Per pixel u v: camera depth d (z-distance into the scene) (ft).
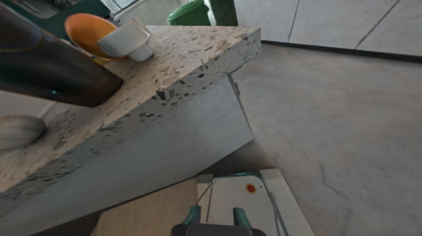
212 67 0.317
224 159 2.688
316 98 2.698
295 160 2.181
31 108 0.611
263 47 4.661
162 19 6.889
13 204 0.361
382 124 2.013
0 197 0.314
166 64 0.387
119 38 0.381
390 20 2.057
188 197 2.511
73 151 0.312
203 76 0.327
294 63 3.563
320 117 2.439
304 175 2.014
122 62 0.682
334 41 2.881
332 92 2.640
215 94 0.498
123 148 0.482
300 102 2.786
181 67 0.328
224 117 0.748
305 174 2.016
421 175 1.572
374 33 2.311
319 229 1.632
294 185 1.989
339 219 1.617
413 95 2.079
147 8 6.235
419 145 1.727
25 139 0.402
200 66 0.296
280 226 1.368
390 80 2.346
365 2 2.095
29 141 0.417
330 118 2.359
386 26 2.140
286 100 2.954
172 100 0.342
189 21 4.574
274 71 3.685
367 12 2.167
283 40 3.849
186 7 4.377
